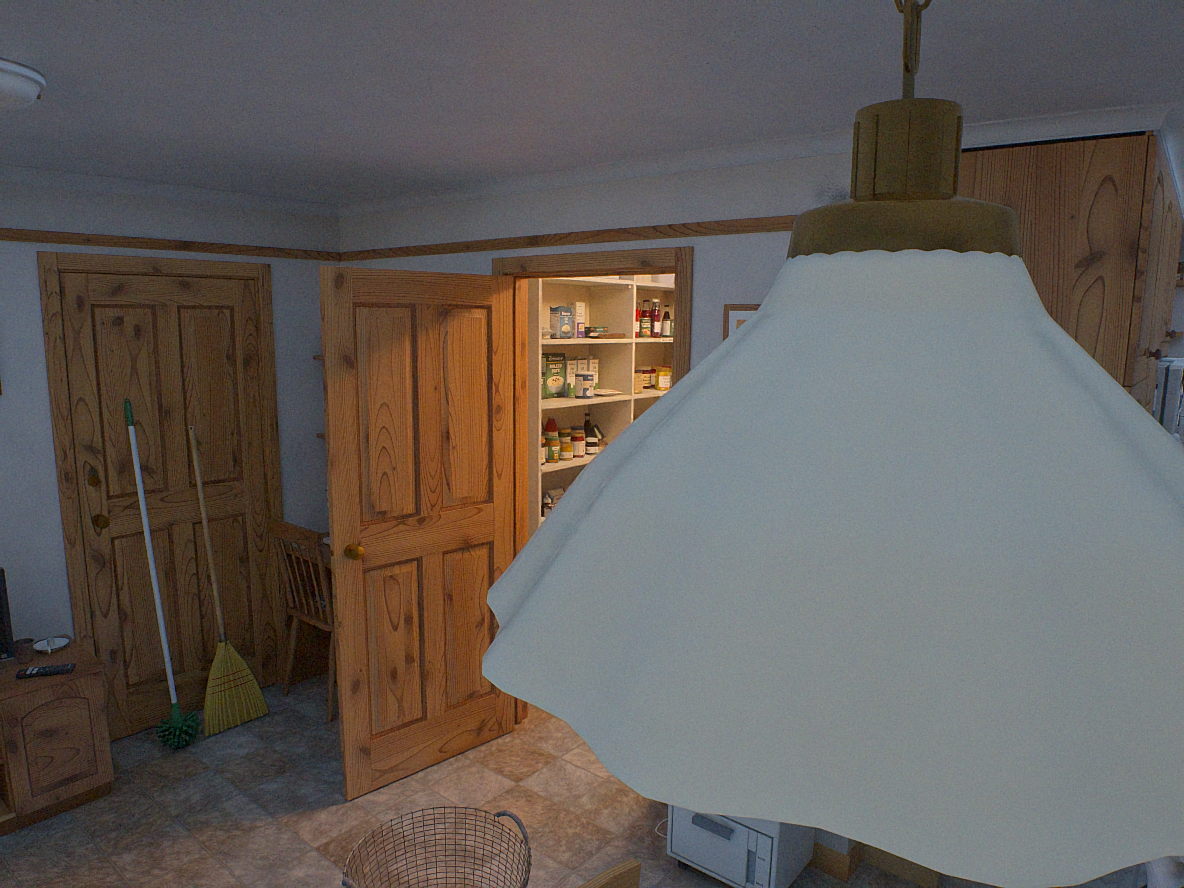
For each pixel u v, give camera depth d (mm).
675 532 241
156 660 3476
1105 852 168
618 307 4174
